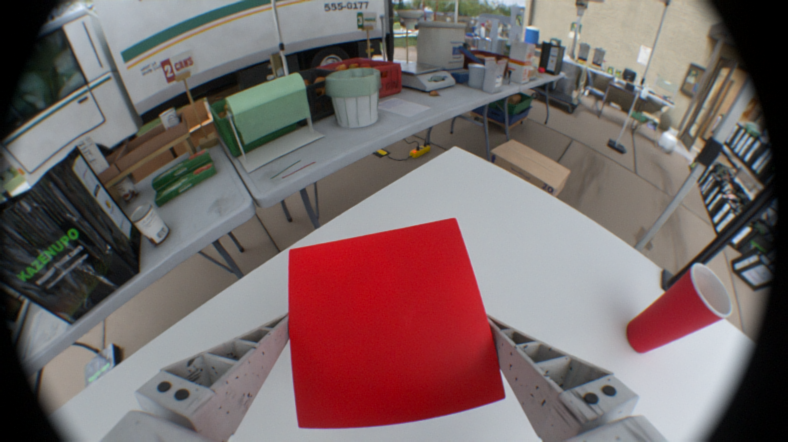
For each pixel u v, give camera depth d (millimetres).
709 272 152
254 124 816
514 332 89
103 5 940
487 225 460
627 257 368
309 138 863
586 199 1652
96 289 359
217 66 2337
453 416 236
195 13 1737
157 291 1196
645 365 215
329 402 83
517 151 1796
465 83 1401
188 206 640
